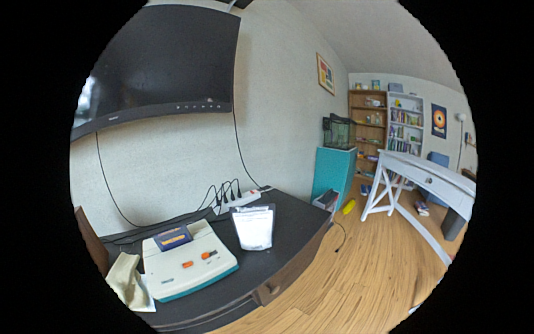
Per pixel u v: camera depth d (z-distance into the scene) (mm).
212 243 258
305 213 486
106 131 139
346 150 1001
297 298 402
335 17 567
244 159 645
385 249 569
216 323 164
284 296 422
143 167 296
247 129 618
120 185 215
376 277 377
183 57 237
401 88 1094
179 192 425
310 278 532
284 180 936
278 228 405
